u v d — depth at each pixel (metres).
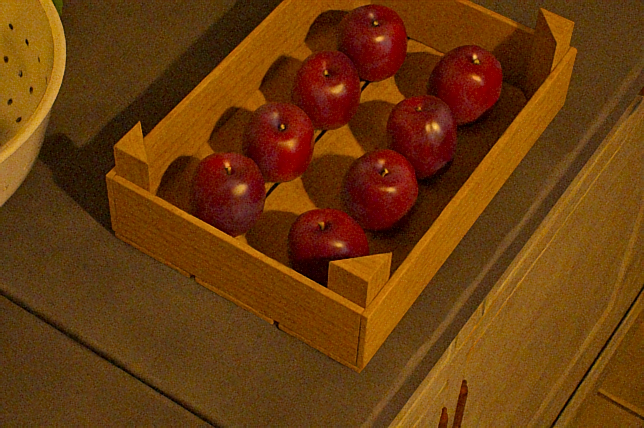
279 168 0.903
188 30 1.031
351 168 0.883
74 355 0.845
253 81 0.974
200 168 0.874
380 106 0.982
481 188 0.891
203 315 0.868
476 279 0.895
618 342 1.827
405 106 0.915
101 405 0.824
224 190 0.863
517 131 0.905
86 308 0.868
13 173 0.820
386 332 0.847
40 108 0.810
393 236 0.907
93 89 0.989
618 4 1.068
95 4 1.045
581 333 1.625
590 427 1.828
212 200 0.866
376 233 0.908
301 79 0.934
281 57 0.997
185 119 0.909
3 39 0.924
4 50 0.926
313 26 1.021
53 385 0.831
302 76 0.934
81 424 0.815
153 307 0.870
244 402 0.829
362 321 0.804
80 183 0.932
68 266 0.888
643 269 1.788
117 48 1.016
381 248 0.901
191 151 0.938
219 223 0.874
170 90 0.991
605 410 1.845
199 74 1.002
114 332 0.857
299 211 0.918
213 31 1.031
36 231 0.905
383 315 0.824
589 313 1.607
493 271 0.913
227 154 0.881
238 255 0.833
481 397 1.242
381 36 0.958
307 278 0.815
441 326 0.870
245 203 0.867
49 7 0.864
